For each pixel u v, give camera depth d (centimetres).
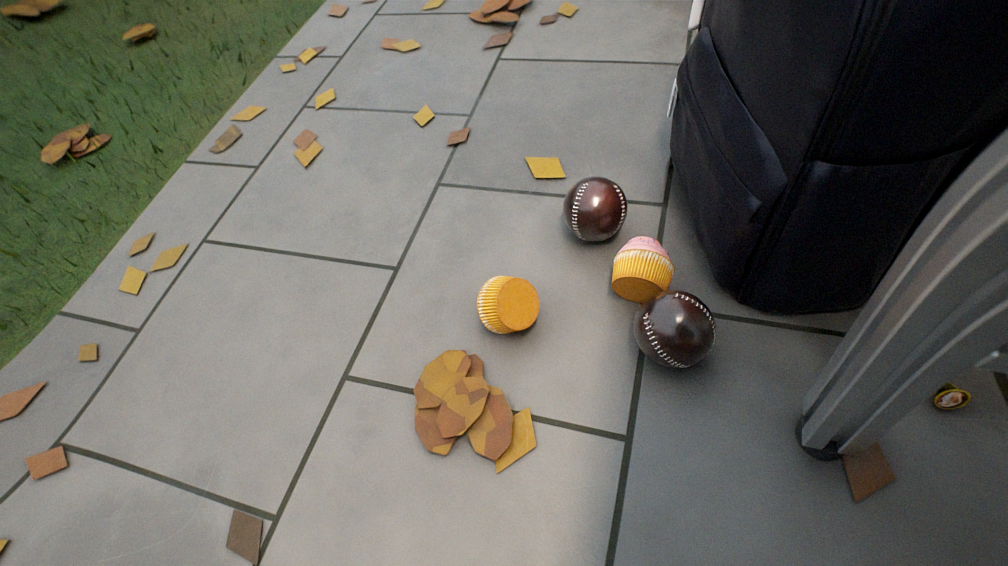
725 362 52.8
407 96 88.2
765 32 42.4
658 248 55.5
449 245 67.5
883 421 38.4
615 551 44.6
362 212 73.5
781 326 54.1
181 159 88.1
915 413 47.1
